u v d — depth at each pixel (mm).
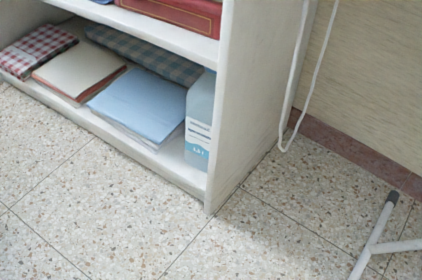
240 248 875
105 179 993
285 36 734
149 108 964
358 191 964
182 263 856
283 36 726
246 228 905
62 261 860
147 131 915
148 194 964
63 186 982
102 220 922
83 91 1014
